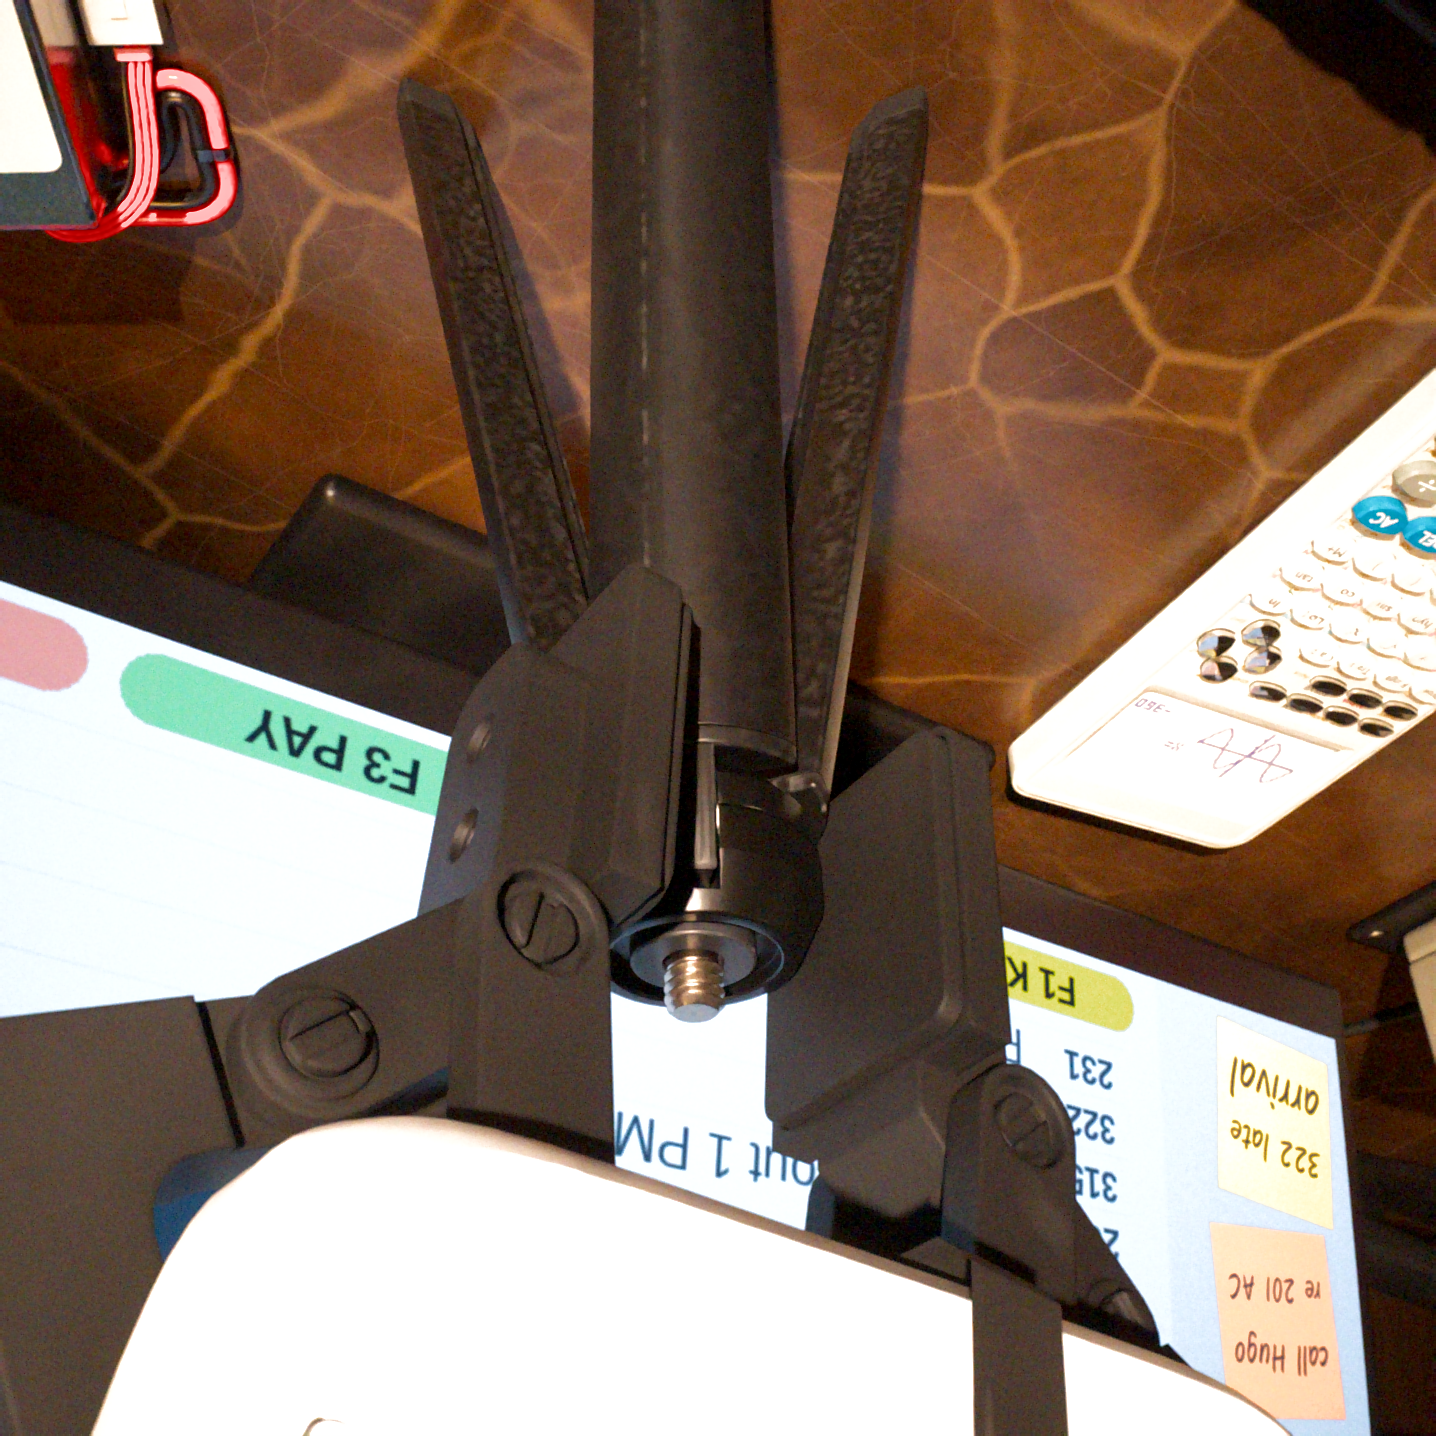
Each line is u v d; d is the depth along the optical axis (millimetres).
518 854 147
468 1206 102
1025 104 295
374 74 287
